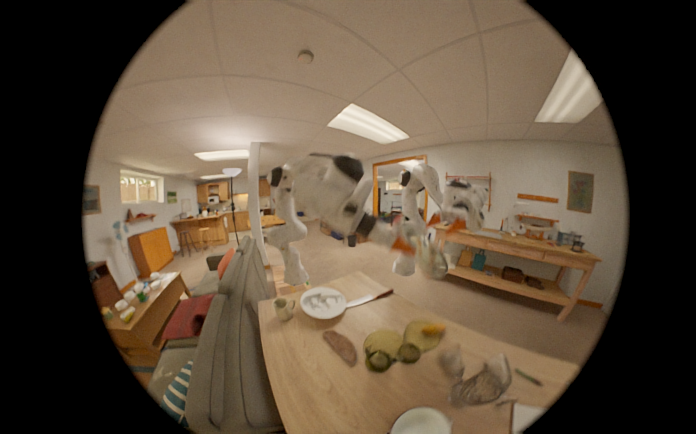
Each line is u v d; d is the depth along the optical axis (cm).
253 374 12.7
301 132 155.7
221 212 322.5
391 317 45.7
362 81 67.3
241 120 84.7
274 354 22.3
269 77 46.1
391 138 186.7
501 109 44.8
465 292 116.9
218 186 332.7
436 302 116.5
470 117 79.6
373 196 330.4
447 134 134.3
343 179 31.3
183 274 83.7
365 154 286.6
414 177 68.5
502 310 61.5
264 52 24.1
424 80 55.2
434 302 117.5
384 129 157.0
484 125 80.6
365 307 53.5
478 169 131.8
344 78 63.6
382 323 42.7
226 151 142.4
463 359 16.0
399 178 74.9
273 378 13.4
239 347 17.3
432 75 47.6
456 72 36.1
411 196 78.0
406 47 30.0
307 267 213.1
